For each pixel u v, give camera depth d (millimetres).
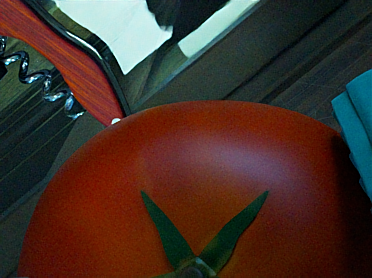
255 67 382
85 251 159
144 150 163
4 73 344
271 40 380
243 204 156
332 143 168
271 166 159
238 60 382
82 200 162
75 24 649
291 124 168
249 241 155
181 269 155
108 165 164
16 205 399
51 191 170
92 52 336
